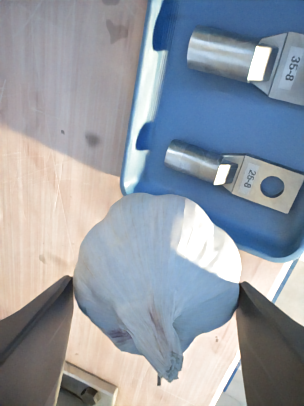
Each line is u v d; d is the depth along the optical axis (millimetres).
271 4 106
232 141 130
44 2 134
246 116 124
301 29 107
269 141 125
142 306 86
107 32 131
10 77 154
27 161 173
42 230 192
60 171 169
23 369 74
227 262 94
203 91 125
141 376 224
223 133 130
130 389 235
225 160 129
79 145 158
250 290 104
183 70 124
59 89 149
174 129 135
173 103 131
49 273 207
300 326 83
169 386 219
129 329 86
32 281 216
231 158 130
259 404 90
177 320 90
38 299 91
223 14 112
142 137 138
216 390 205
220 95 124
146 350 85
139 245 89
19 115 162
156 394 227
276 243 140
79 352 235
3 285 228
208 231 95
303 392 68
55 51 141
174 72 125
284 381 76
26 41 143
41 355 84
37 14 137
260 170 128
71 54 140
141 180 149
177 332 92
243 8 109
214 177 128
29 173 176
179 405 224
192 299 88
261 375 89
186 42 119
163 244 88
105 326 97
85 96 146
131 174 143
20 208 190
